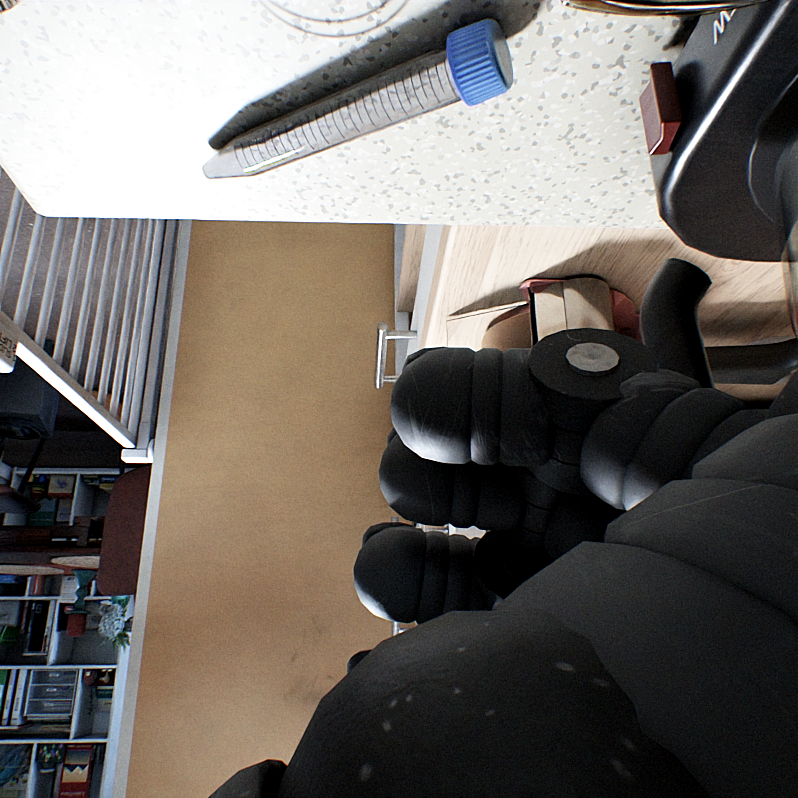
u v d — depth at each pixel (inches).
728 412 2.62
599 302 17.46
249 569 44.53
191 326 50.56
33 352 34.07
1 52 8.54
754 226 9.55
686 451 2.53
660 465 2.58
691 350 7.64
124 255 47.65
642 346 3.02
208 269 52.33
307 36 8.31
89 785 146.59
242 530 45.40
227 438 47.62
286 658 42.68
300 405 48.72
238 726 41.23
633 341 3.05
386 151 10.28
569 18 8.13
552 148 10.24
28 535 99.95
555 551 3.47
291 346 50.33
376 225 54.41
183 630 43.03
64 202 11.40
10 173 10.73
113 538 94.94
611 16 8.10
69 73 8.85
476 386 2.97
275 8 7.95
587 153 10.35
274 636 43.13
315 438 47.89
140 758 40.40
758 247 10.06
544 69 8.84
